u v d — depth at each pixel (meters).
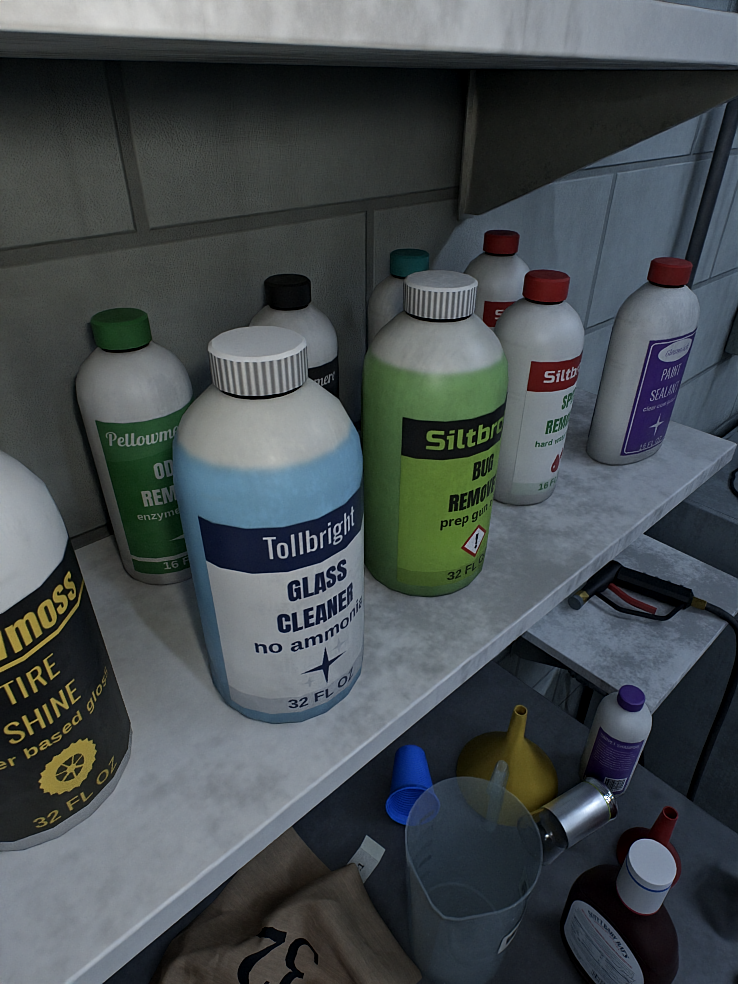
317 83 0.455
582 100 0.485
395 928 0.727
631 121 0.466
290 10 0.150
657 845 0.571
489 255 0.569
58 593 0.246
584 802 0.797
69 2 0.121
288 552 0.275
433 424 0.351
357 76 0.475
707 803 1.503
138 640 0.394
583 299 0.840
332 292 0.544
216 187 0.436
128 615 0.412
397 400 0.351
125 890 0.273
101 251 0.402
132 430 0.366
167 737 0.337
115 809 0.303
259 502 0.260
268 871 0.774
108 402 0.357
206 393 0.274
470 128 0.563
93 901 0.270
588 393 0.712
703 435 0.630
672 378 0.544
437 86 0.530
